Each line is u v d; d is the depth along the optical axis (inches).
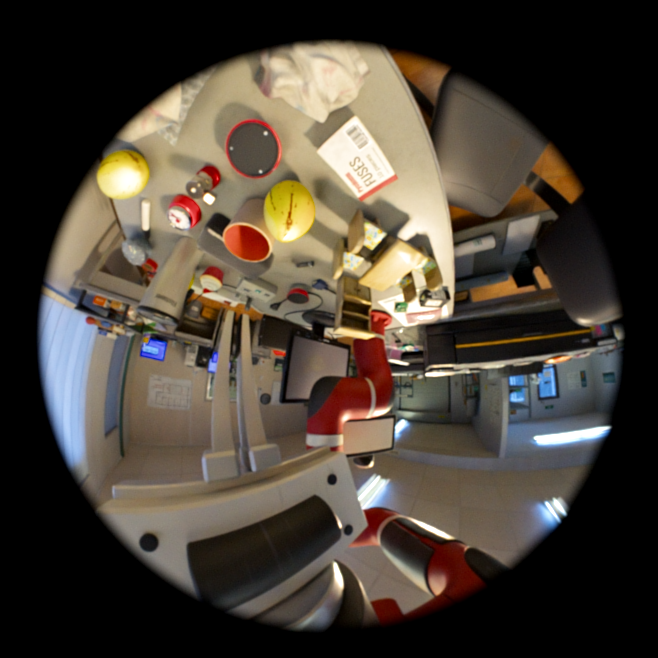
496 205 9.78
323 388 15.88
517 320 14.93
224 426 2.02
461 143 5.46
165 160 2.61
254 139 2.96
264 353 109.11
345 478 2.57
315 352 22.95
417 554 2.63
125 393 40.72
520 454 40.61
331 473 2.47
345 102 2.05
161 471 35.83
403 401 221.10
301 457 2.72
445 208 6.18
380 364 20.25
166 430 60.65
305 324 29.73
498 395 66.38
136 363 53.95
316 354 23.05
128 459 27.72
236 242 7.88
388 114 2.41
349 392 15.78
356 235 7.29
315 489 2.06
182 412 73.08
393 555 3.63
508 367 25.69
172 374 73.11
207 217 7.26
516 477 31.83
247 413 2.45
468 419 147.97
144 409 52.60
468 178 8.50
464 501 35.35
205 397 88.62
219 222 7.28
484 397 97.92
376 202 7.00
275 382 139.35
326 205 7.53
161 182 3.61
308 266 13.48
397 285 12.73
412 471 73.61
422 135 2.89
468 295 42.91
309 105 2.03
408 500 47.86
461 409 159.20
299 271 14.24
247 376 2.93
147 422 51.88
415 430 154.88
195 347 75.07
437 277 9.47
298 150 4.30
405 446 98.89
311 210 5.90
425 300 14.98
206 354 80.72
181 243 8.02
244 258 8.41
